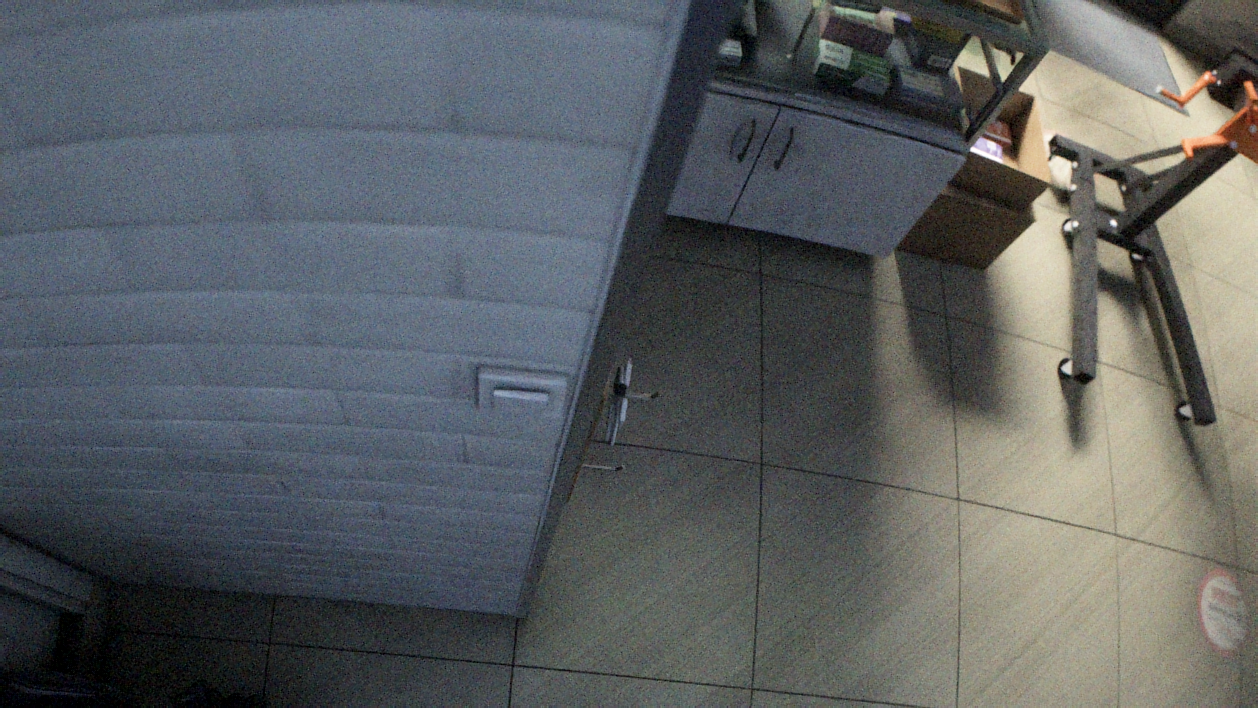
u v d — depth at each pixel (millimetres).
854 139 1529
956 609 1996
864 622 1988
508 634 1965
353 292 573
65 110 353
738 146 1638
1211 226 2122
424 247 504
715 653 1973
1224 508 2044
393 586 1726
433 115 372
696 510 1994
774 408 2017
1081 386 2050
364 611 1961
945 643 1990
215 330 634
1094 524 2023
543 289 547
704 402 2012
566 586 1975
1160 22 2170
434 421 817
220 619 1954
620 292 535
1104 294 2077
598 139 381
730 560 1988
